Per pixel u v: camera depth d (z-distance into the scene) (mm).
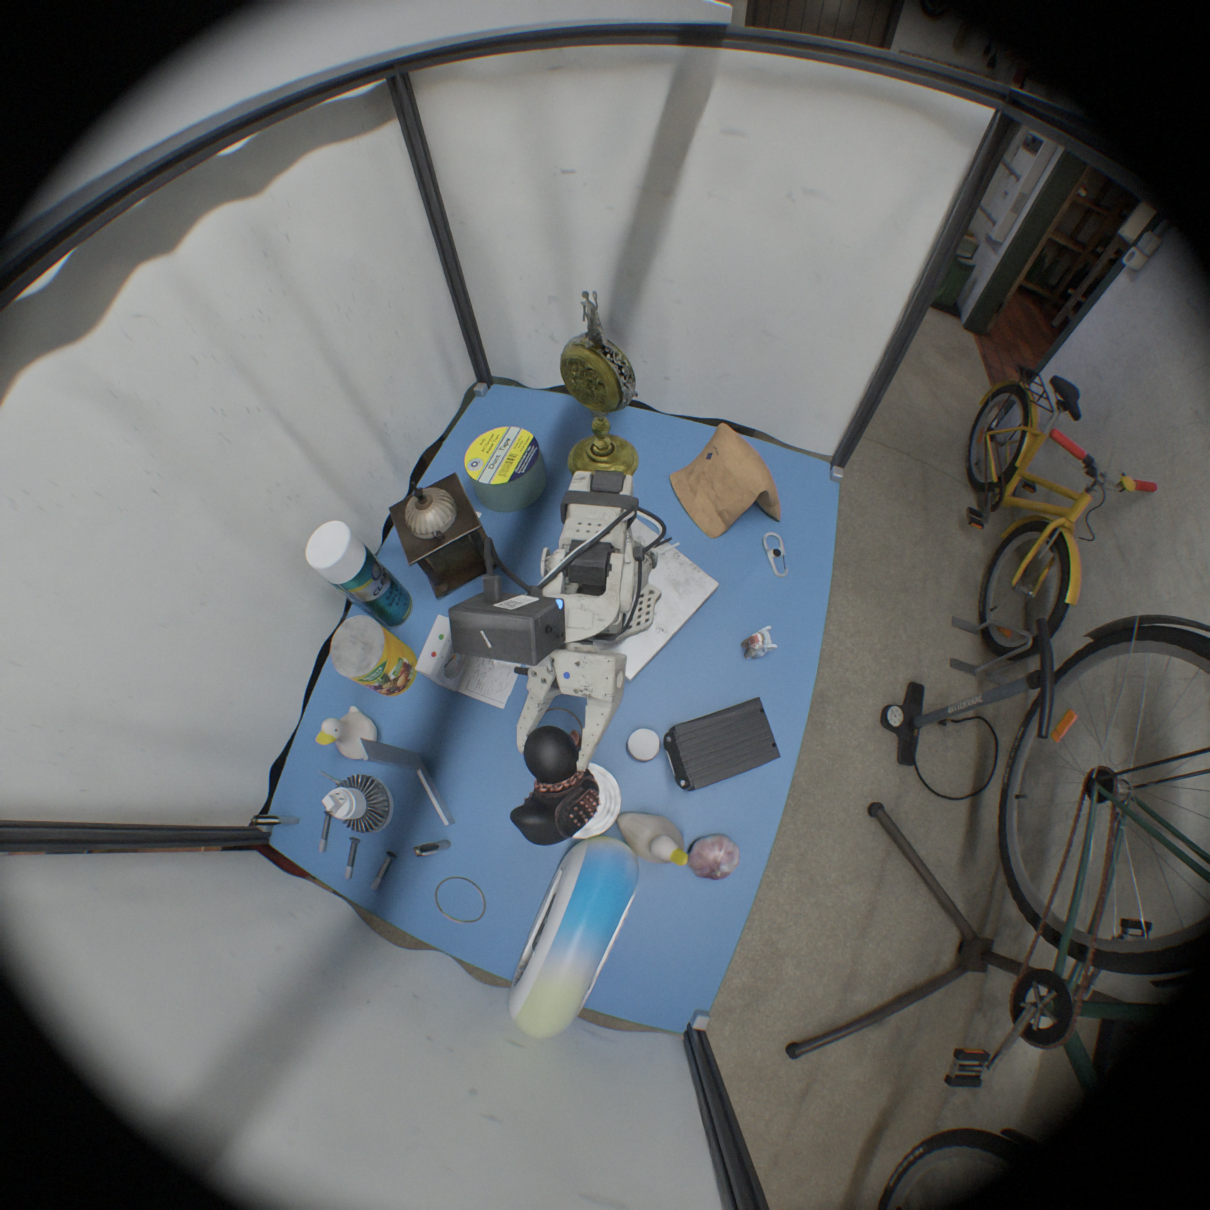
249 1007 220
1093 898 685
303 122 251
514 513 673
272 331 352
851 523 1560
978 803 1142
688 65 254
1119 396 919
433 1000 345
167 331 247
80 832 233
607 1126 234
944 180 263
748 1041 939
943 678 1318
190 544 347
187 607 365
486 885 484
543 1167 174
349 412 513
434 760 545
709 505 626
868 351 492
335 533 458
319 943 362
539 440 725
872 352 491
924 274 341
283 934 332
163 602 334
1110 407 964
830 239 376
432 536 533
